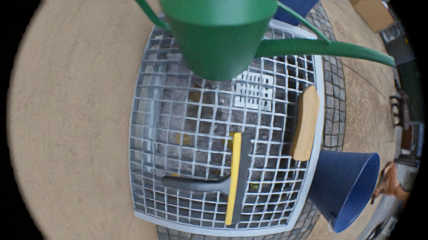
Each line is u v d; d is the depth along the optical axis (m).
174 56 0.391
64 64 0.078
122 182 0.246
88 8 0.075
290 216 0.268
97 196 0.151
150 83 0.279
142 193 0.283
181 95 0.388
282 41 0.181
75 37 0.080
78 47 0.095
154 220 0.267
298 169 0.269
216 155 0.383
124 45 0.206
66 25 0.052
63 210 0.053
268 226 0.266
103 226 0.135
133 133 0.290
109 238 0.134
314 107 0.228
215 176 0.286
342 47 0.110
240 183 0.263
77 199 0.096
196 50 0.159
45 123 0.058
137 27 0.225
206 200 0.273
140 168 0.298
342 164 0.234
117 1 0.126
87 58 0.122
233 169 0.260
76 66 0.103
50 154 0.063
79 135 0.129
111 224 0.163
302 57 0.300
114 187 0.212
